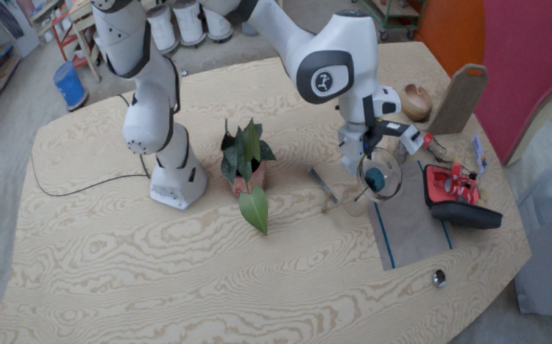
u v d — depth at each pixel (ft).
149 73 1.821
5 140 8.017
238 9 1.227
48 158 3.247
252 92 3.678
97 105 3.743
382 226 2.606
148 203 2.830
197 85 3.809
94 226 2.686
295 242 2.568
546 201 4.512
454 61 7.776
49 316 2.071
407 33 9.501
